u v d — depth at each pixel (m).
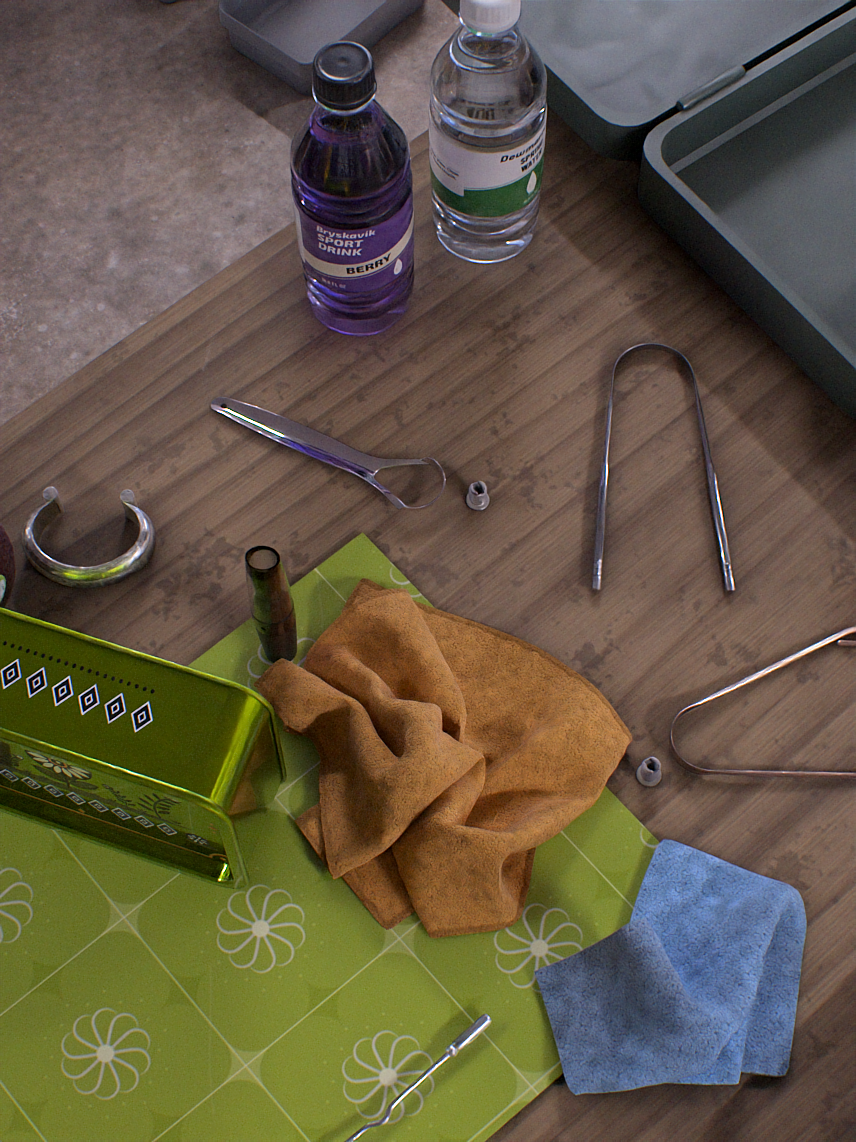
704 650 0.990
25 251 2.162
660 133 1.083
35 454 1.049
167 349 1.079
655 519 1.026
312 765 0.961
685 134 1.101
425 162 1.137
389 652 0.977
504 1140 0.878
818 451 1.043
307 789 0.955
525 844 0.910
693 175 1.122
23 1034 0.900
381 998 0.907
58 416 1.060
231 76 2.276
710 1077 0.878
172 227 2.174
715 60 1.151
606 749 0.949
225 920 0.925
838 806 0.950
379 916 0.923
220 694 0.851
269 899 0.930
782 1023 0.896
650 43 1.158
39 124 2.248
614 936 0.878
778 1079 0.889
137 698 0.850
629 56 1.153
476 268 1.101
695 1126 0.879
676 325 1.082
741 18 1.167
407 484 1.037
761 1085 0.887
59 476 1.042
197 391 1.066
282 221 2.175
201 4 2.331
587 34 1.162
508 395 1.062
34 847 0.943
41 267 2.151
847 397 1.035
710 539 1.020
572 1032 0.889
